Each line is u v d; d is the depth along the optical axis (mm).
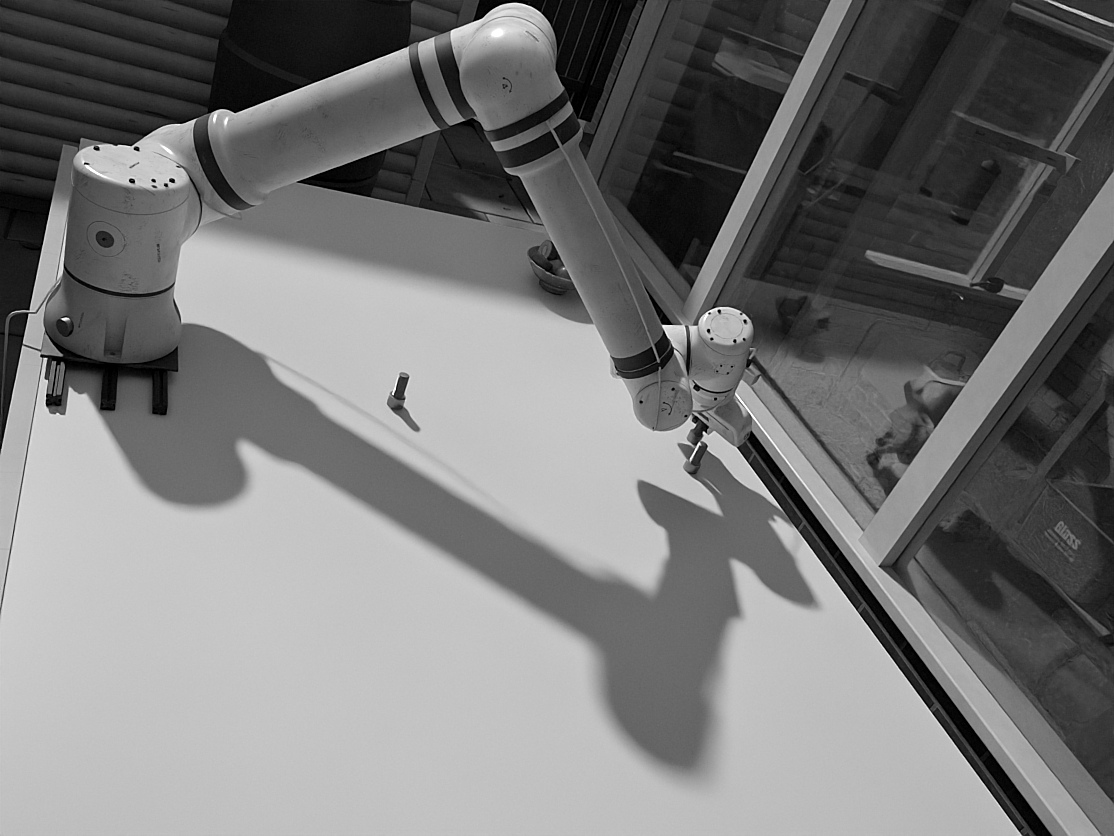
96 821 882
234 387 1513
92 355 1394
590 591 1412
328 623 1180
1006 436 4348
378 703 1107
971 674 1538
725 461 1895
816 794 1237
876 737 1372
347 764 1026
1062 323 1455
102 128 3269
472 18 3407
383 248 2145
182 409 1421
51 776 901
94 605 1078
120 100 3222
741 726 1291
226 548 1222
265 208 2097
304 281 1885
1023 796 1374
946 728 1525
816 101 2071
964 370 3903
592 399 1910
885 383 3694
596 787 1120
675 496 1718
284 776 988
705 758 1219
